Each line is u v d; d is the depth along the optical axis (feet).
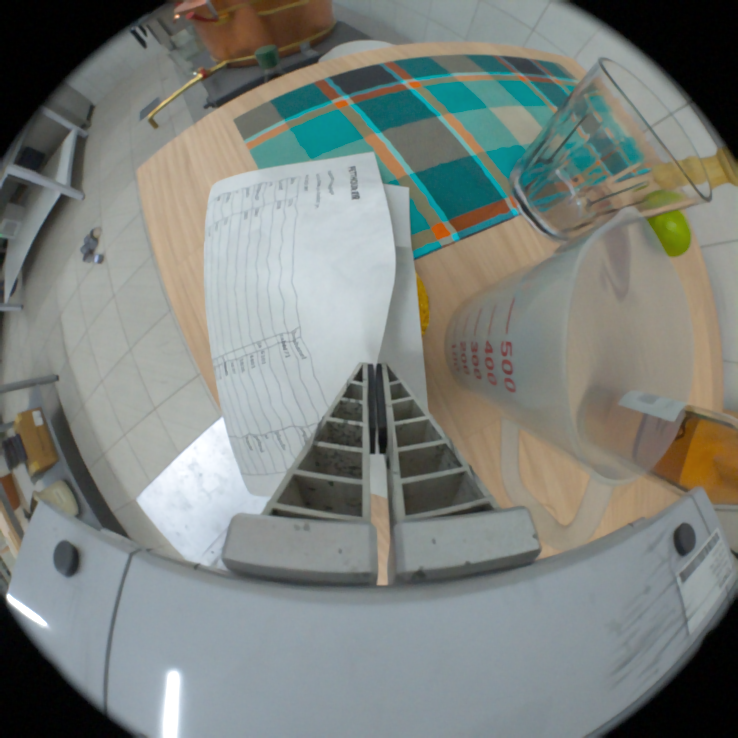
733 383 0.546
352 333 0.371
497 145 0.522
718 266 0.463
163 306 3.370
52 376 3.293
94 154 2.777
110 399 3.547
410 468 0.227
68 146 1.961
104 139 2.724
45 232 2.984
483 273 0.573
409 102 0.505
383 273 0.343
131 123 2.740
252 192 0.470
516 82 0.471
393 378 0.313
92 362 3.462
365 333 0.348
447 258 0.570
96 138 2.670
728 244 0.327
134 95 2.519
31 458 2.215
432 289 0.579
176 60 0.994
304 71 0.481
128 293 3.327
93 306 3.333
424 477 0.188
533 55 0.427
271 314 0.423
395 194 0.534
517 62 0.446
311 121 0.514
